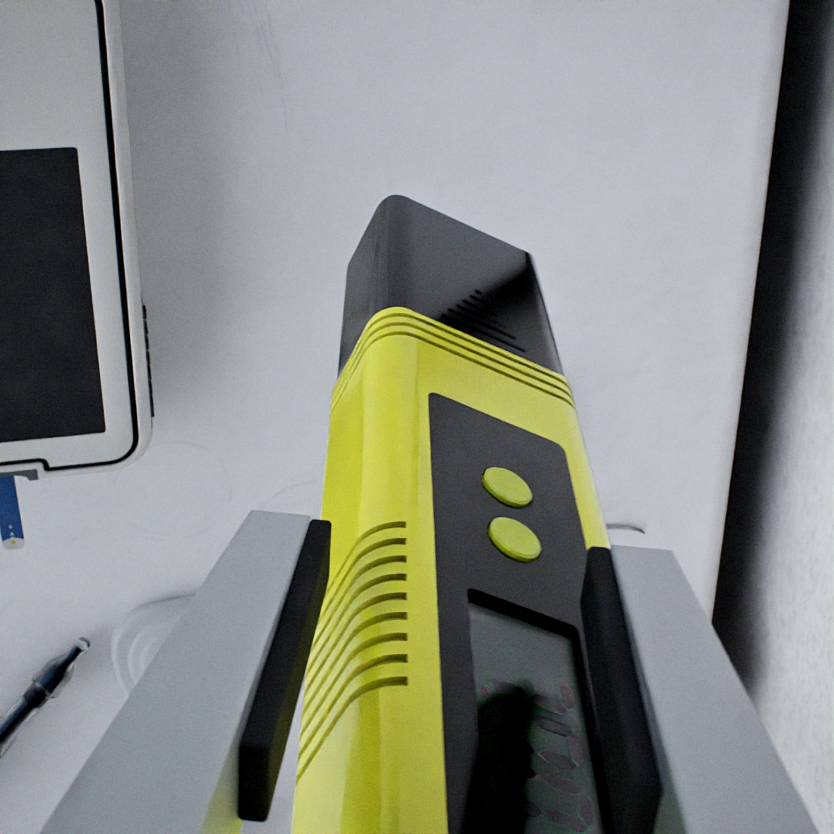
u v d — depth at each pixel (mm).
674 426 521
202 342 435
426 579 100
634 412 510
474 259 170
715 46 430
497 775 86
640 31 419
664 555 97
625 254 467
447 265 163
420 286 153
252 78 389
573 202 448
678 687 76
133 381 408
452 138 420
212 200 407
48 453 411
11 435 404
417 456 117
